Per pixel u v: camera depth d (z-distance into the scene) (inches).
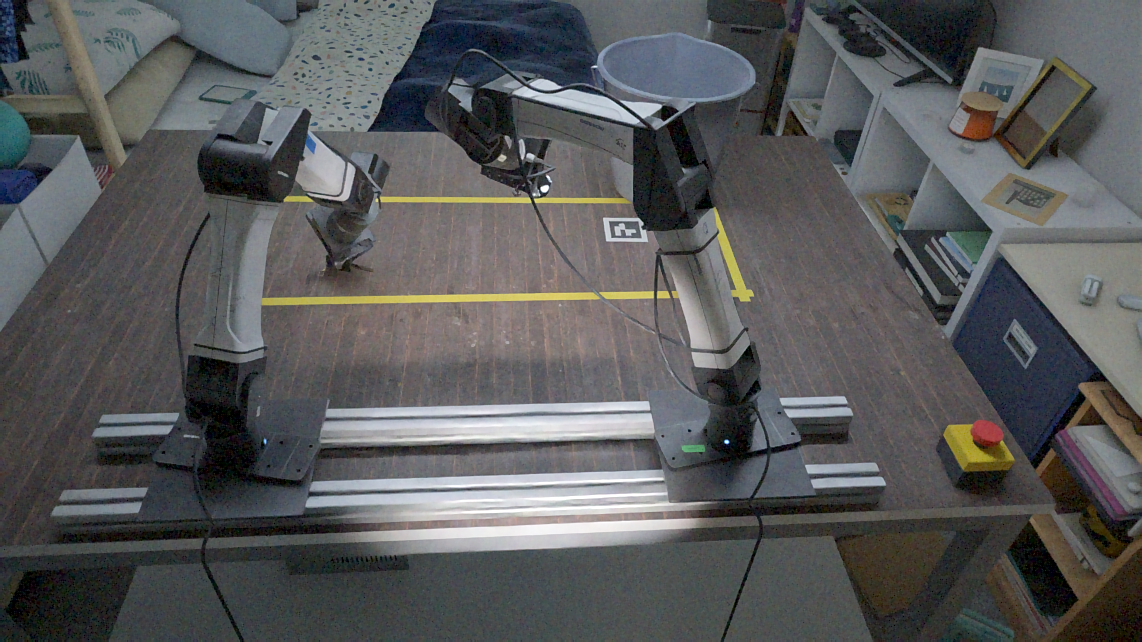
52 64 82.89
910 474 43.12
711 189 35.22
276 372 46.43
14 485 39.36
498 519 39.40
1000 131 86.32
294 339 48.70
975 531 45.68
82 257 53.84
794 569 67.42
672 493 39.01
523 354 48.81
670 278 55.72
